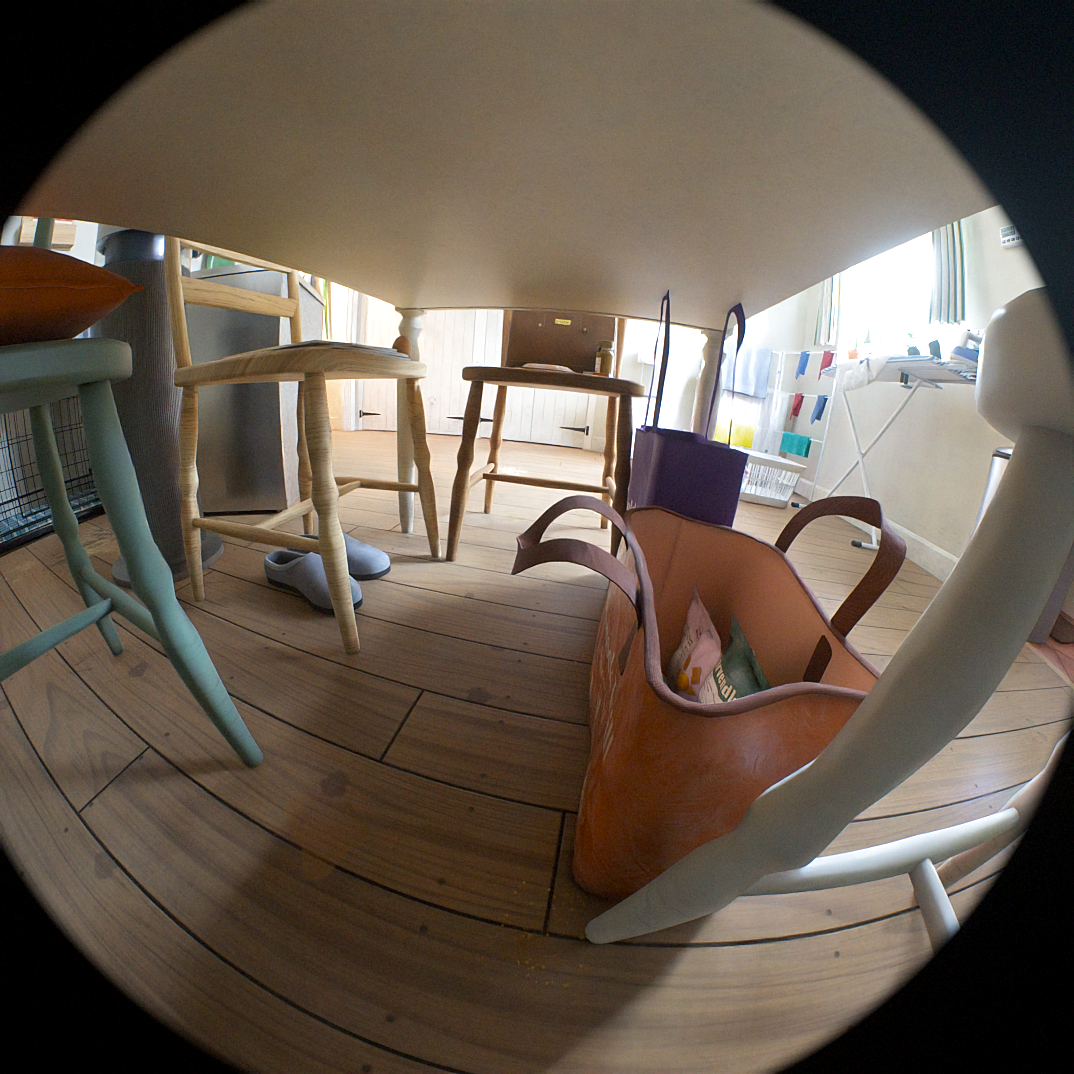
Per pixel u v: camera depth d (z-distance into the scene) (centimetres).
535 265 49.4
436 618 68.4
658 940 21.2
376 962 18.7
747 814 12.6
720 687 28.9
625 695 25.2
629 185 24.2
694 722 17.0
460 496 86.4
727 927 21.1
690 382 267.5
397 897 24.6
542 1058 12.3
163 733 34.1
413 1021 14.5
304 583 67.0
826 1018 9.5
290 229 32.9
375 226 35.5
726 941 19.9
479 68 12.1
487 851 30.2
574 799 36.4
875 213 15.3
